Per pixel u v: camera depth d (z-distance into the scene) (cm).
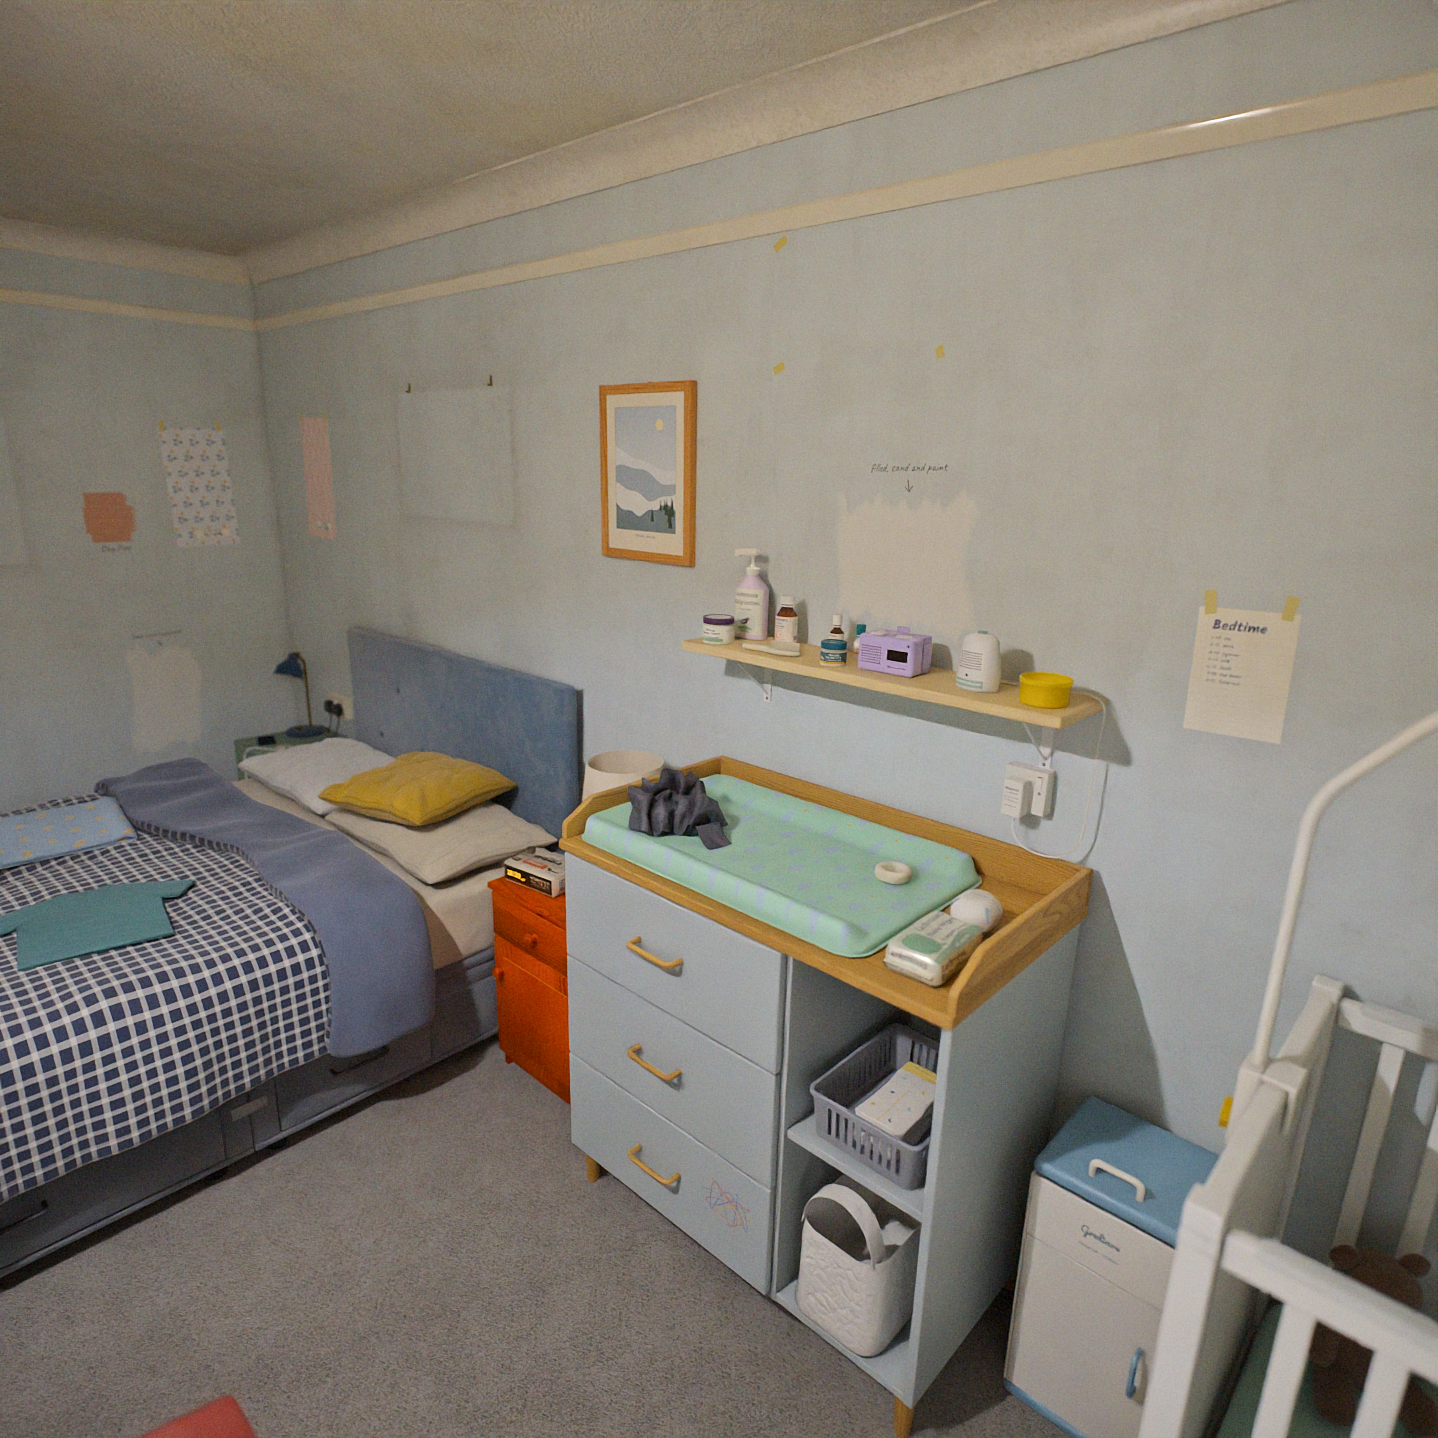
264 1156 228.0
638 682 253.3
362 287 313.7
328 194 270.0
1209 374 145.6
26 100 203.3
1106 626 163.8
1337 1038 150.5
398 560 330.9
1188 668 155.7
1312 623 142.2
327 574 372.1
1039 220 158.9
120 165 247.8
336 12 159.3
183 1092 194.0
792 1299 178.6
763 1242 176.0
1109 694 165.6
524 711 277.9
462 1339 181.9
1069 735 172.1
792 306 196.6
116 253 334.7
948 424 177.2
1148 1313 150.9
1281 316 137.7
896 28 159.6
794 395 200.4
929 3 150.8
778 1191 173.3
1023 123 157.8
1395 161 125.7
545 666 281.6
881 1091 171.0
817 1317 172.1
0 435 321.9
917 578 188.0
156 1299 188.7
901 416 183.8
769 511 211.0
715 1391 173.0
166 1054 191.7
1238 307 141.3
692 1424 166.9
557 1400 170.6
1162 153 143.6
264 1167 224.5
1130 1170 158.3
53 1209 190.6
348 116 207.7
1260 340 140.1
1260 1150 112.2
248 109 205.1
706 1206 186.2
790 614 203.7
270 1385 171.9
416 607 328.3
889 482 188.4
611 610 255.5
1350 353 132.9
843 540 198.6
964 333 171.7
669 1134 190.4
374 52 174.6
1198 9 137.2
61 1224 192.3
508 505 279.4
